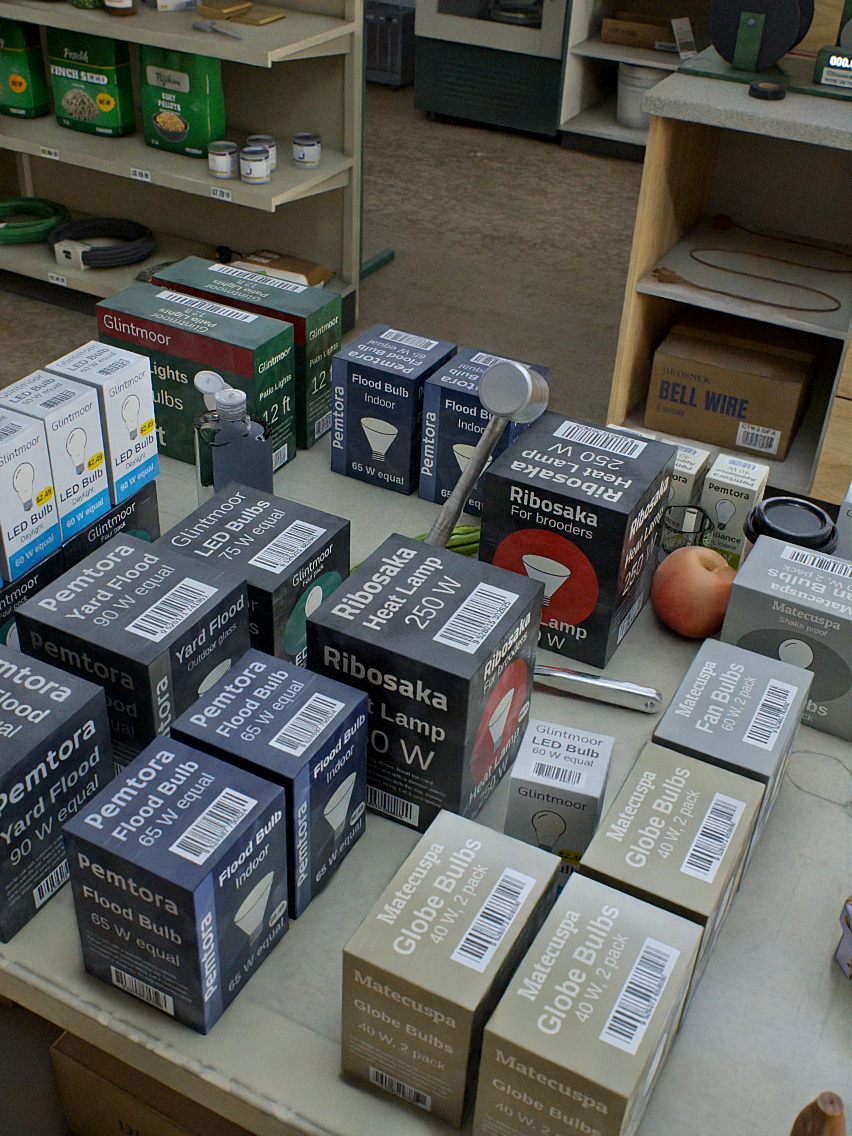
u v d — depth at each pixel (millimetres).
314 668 912
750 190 3081
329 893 899
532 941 779
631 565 1088
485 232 4344
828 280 2847
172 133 3287
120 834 754
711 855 788
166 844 750
